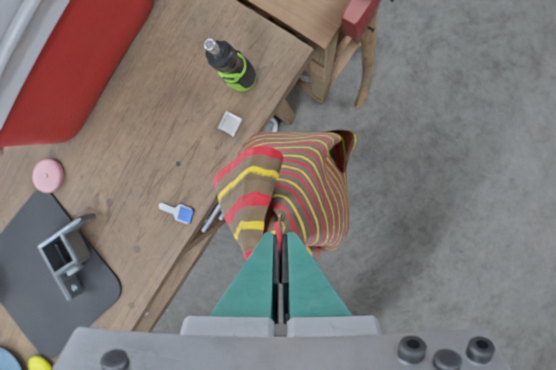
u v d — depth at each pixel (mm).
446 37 1338
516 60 1312
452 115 1356
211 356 79
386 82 1376
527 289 1361
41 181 563
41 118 451
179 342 83
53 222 578
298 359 78
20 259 591
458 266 1388
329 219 272
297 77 545
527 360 1376
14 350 613
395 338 83
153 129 553
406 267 1411
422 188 1386
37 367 589
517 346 1378
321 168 296
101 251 576
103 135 563
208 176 548
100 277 574
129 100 555
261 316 110
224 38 533
